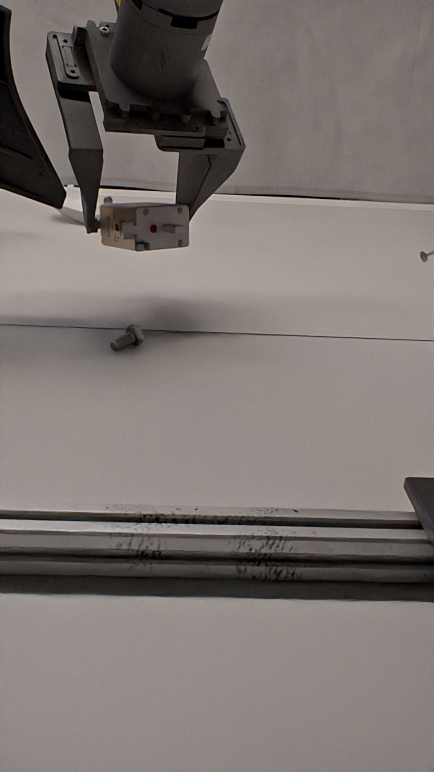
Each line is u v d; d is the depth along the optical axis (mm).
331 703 219
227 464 345
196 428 377
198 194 502
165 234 504
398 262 718
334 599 262
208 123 460
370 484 335
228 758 200
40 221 804
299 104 1006
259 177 1038
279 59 978
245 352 478
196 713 213
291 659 234
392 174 1034
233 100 988
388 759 202
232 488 326
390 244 789
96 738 204
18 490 316
